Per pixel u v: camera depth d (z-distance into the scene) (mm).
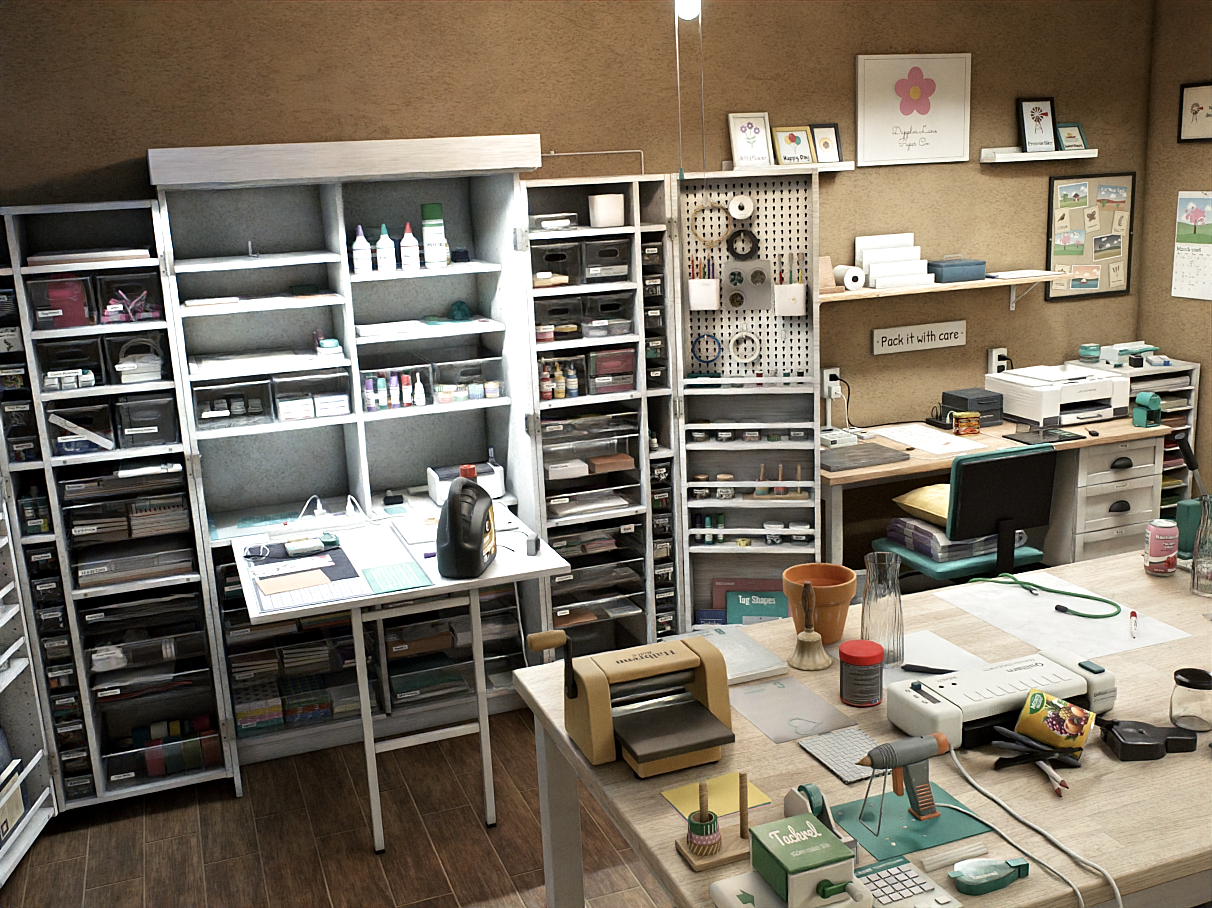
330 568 3388
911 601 2559
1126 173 5093
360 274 3724
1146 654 2240
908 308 4865
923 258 4842
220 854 3391
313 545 3544
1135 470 4647
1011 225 4959
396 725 4064
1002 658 2253
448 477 3947
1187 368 4951
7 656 3257
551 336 3799
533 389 3772
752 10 4374
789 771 1876
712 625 4125
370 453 4183
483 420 4303
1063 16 4844
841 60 4539
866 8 4532
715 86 4383
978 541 4146
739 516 4132
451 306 4179
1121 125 5052
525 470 3896
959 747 1926
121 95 3709
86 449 3392
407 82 4000
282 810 3612
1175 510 5169
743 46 4390
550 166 4228
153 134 3763
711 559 4185
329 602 3132
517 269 3694
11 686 3399
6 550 3310
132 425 3410
